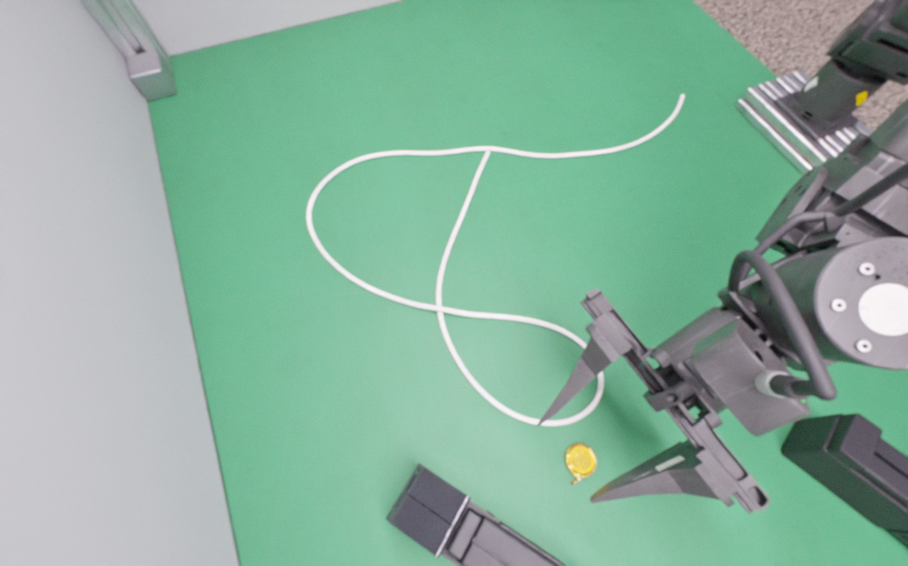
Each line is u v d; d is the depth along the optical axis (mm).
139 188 409
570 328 414
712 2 1867
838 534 344
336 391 380
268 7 565
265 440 360
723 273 447
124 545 223
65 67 362
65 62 365
